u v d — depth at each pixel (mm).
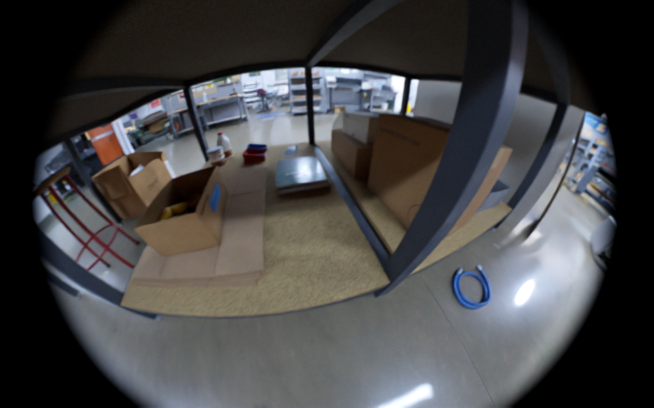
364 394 193
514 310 261
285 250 408
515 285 341
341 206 559
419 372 220
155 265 288
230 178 699
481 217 472
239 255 358
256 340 325
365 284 324
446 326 319
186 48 266
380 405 157
